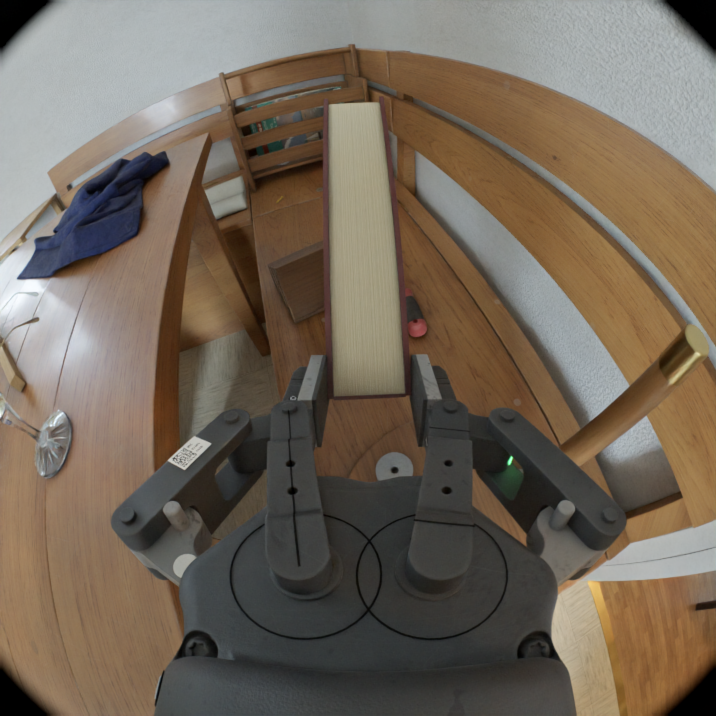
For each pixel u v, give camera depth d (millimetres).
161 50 594
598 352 415
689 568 204
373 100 767
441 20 377
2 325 314
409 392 143
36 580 118
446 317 577
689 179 143
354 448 467
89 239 320
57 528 146
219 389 1092
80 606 114
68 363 233
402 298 146
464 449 81
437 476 74
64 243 319
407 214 766
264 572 57
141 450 179
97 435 188
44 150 638
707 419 188
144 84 674
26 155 595
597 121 215
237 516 848
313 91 819
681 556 228
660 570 266
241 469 105
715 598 357
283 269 500
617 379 383
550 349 545
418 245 693
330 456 463
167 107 762
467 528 57
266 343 1097
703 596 396
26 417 204
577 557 58
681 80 98
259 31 673
